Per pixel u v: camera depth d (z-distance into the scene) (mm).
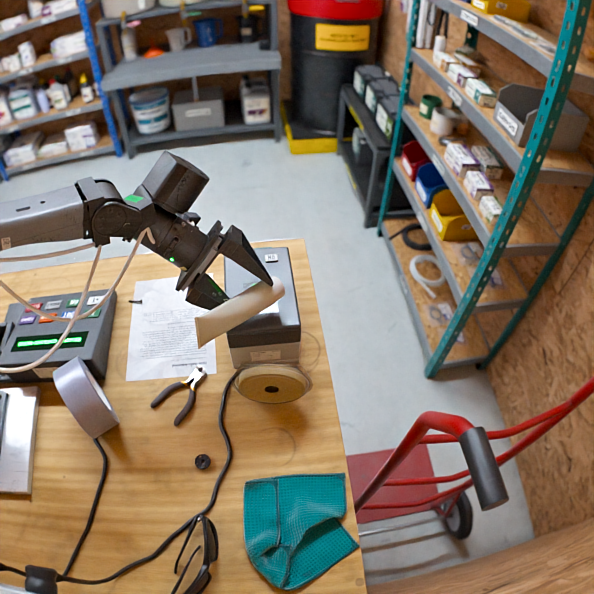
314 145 2670
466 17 926
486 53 1288
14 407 666
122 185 2589
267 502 588
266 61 2168
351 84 2298
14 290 866
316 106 2496
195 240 565
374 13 1990
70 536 547
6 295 857
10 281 884
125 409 689
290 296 674
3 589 274
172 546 548
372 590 918
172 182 514
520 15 889
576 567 285
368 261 2105
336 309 1927
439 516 1246
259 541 533
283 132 2915
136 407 691
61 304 785
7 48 2264
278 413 682
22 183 2731
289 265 715
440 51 1253
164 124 2719
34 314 765
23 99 2314
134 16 1957
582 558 320
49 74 2547
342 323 1879
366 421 1592
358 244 2180
